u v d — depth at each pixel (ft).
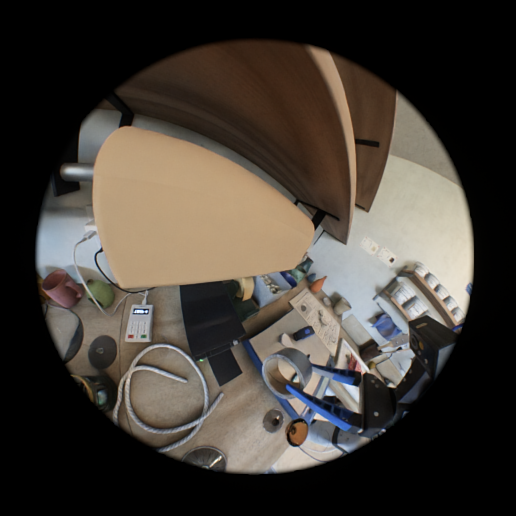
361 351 1.329
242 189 0.311
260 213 0.400
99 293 0.303
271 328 0.971
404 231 1.008
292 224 0.575
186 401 0.251
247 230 0.402
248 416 0.277
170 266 0.293
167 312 0.750
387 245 1.385
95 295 0.267
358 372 0.220
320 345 0.936
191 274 0.367
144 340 0.417
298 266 2.421
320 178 0.436
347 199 0.441
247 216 0.368
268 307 1.437
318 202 0.853
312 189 0.653
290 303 1.657
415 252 0.808
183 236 0.269
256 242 0.472
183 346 0.596
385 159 0.402
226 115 0.200
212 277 0.446
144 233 0.190
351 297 2.065
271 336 0.886
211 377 0.486
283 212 0.487
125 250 0.169
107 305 0.367
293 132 0.213
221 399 0.357
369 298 1.673
